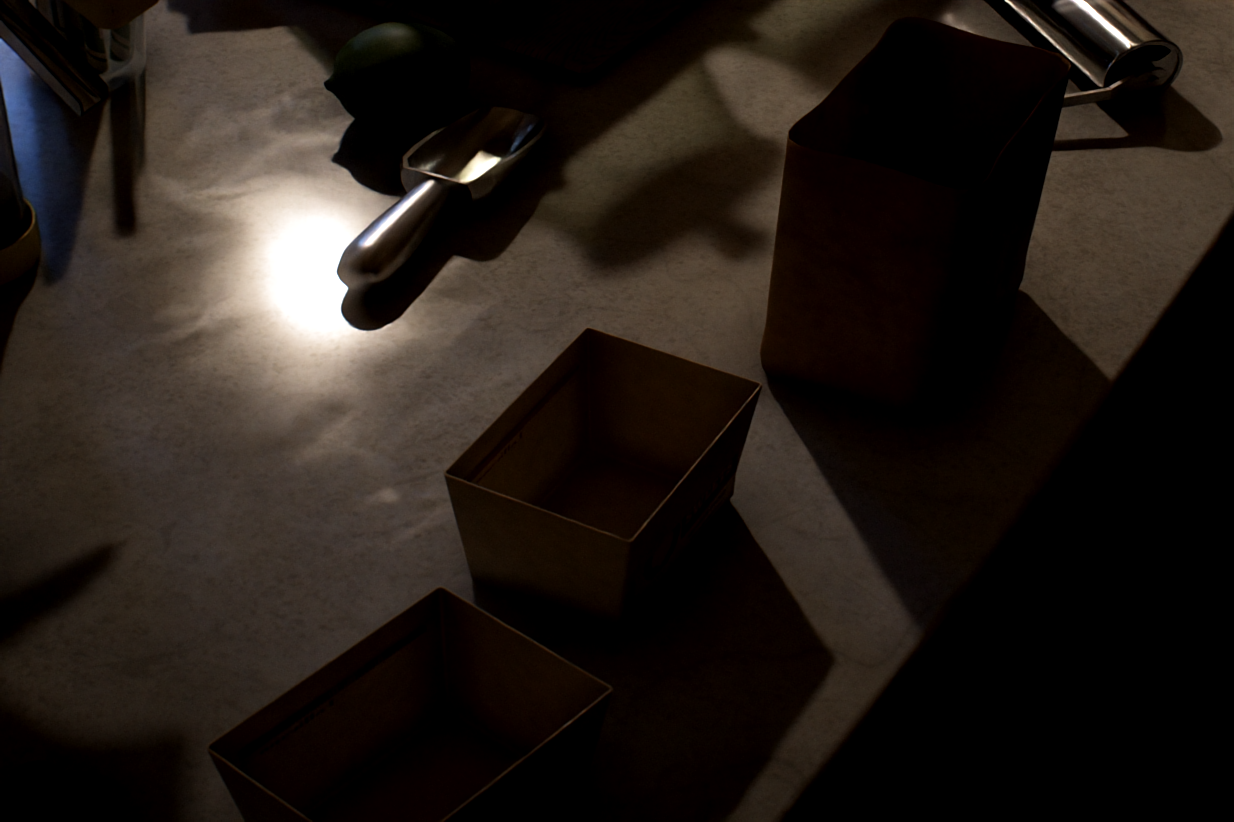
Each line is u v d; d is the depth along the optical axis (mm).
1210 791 1622
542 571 711
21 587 712
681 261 932
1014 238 877
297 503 769
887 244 790
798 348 841
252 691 679
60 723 655
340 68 990
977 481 808
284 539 750
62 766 638
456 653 659
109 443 790
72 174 958
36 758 639
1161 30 1159
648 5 1124
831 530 778
